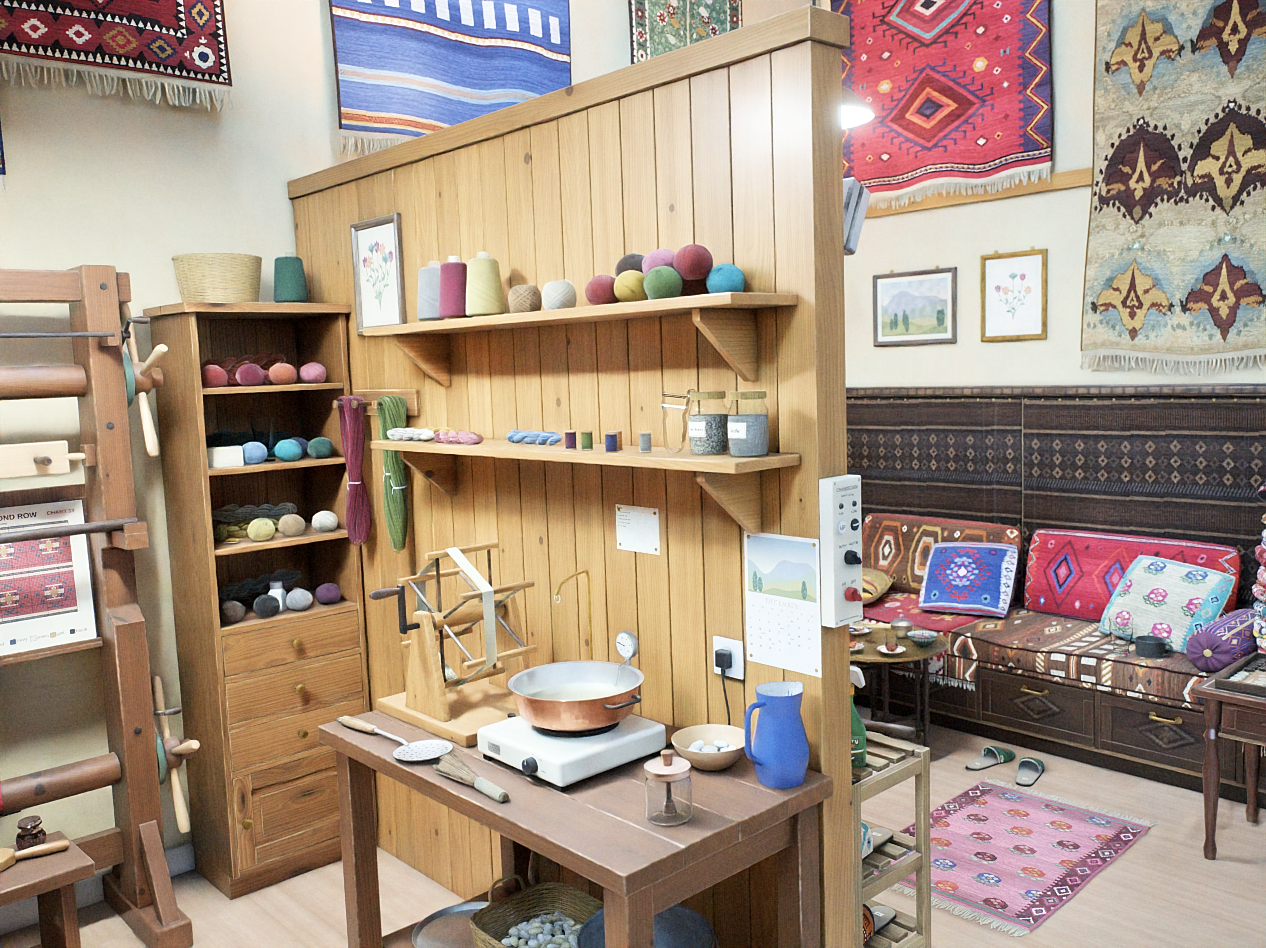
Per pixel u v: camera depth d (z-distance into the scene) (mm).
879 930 2505
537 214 2718
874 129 5351
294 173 3707
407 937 2726
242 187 3588
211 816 3419
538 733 2298
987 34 4862
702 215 2302
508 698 2679
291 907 3307
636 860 1847
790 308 2151
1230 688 3307
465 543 3111
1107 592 4552
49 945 2811
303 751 3470
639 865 1828
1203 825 3649
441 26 3998
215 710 3304
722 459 2100
